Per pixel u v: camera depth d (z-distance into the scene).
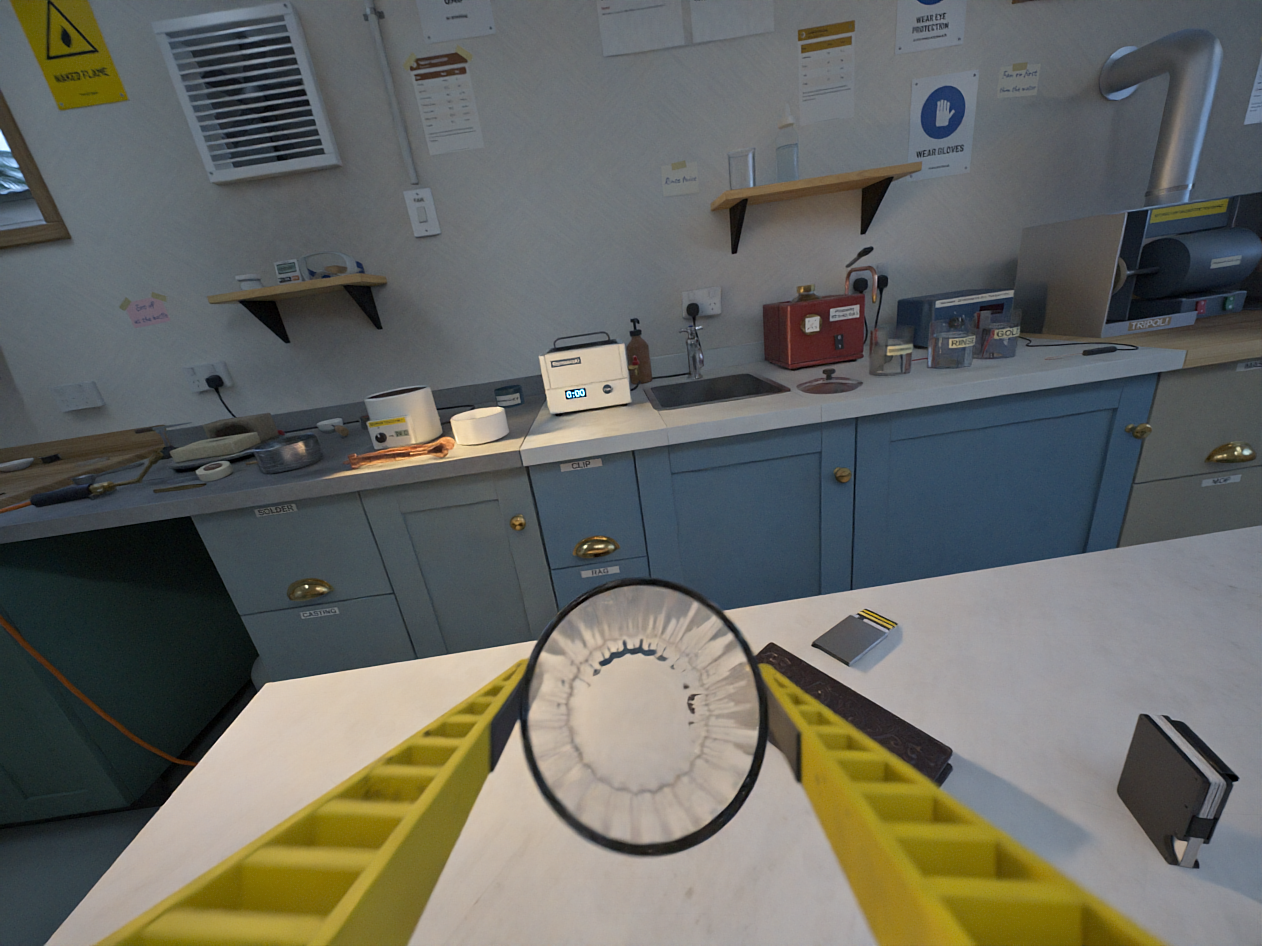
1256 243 1.114
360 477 0.917
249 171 1.237
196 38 1.146
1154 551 0.651
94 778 1.188
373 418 1.037
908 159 1.319
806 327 1.200
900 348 1.002
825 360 1.246
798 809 0.403
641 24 1.192
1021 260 1.282
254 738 0.563
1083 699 0.460
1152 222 1.176
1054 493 1.045
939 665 0.522
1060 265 1.177
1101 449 1.015
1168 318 1.098
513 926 0.354
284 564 1.012
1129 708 0.445
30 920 1.086
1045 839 0.358
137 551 1.337
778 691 0.124
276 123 1.206
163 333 1.387
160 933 0.054
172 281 1.342
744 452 0.973
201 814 0.478
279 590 1.033
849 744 0.101
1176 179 1.168
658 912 0.350
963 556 1.090
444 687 0.598
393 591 1.060
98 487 1.013
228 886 0.063
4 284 1.326
